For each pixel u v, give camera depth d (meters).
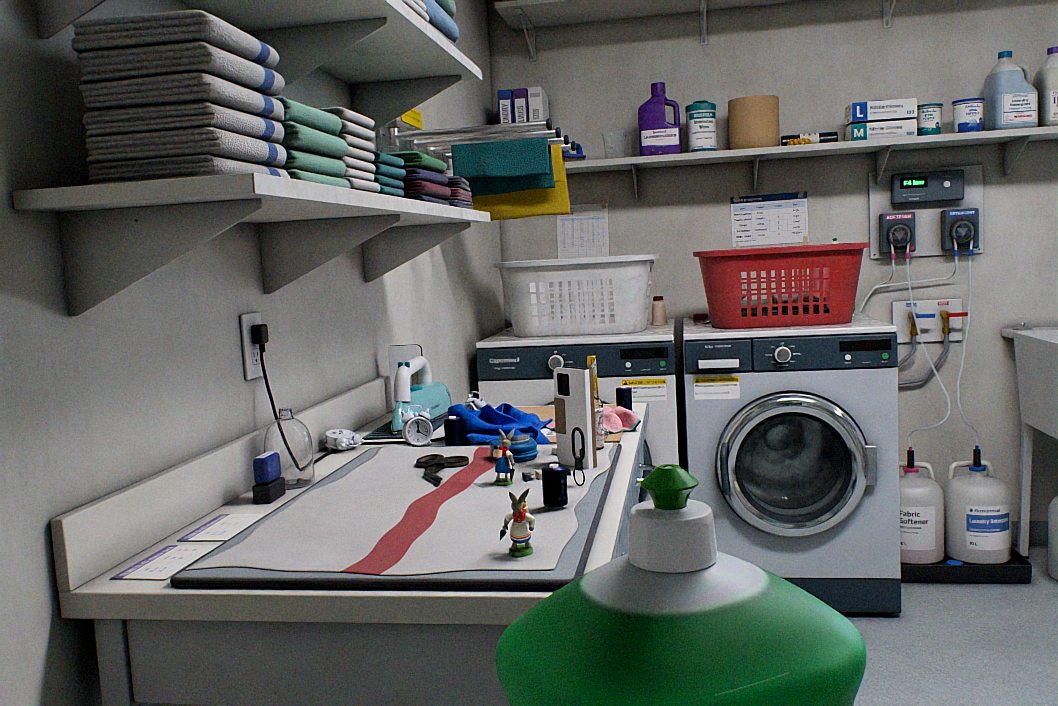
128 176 1.069
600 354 3.091
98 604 1.094
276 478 1.492
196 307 1.446
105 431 1.210
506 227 3.871
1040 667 2.645
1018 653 2.739
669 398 3.074
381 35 1.714
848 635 0.296
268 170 1.170
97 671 1.175
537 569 1.047
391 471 1.581
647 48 3.696
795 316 3.095
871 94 3.574
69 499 1.135
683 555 0.293
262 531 1.261
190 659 1.107
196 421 1.433
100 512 1.160
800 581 3.070
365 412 2.120
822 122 3.615
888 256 3.617
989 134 3.260
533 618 0.309
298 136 1.262
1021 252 3.546
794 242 3.680
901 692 2.546
